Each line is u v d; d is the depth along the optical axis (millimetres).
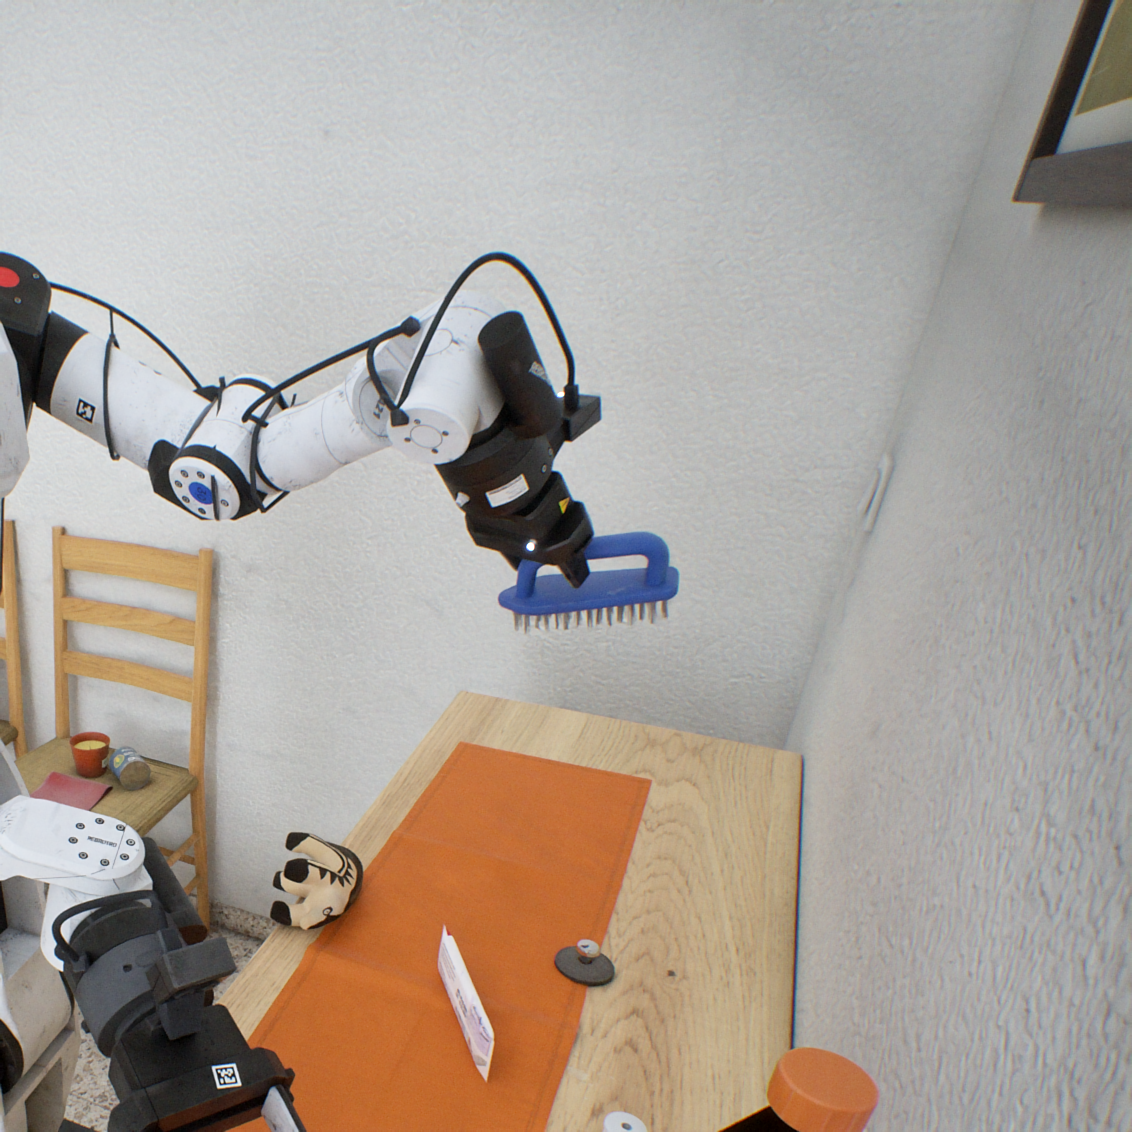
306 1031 827
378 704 1860
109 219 1695
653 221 1321
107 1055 666
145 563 1956
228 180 1569
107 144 1639
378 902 985
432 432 742
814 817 1031
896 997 557
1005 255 837
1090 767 383
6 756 1071
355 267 1533
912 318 1235
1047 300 651
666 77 1248
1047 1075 348
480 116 1364
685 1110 748
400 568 1717
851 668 1059
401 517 1675
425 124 1401
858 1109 351
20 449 900
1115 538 421
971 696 573
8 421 874
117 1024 642
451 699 1781
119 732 2222
